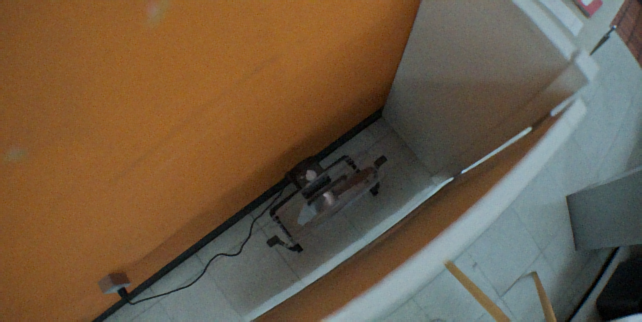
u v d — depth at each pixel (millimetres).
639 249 1071
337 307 422
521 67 584
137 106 423
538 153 437
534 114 614
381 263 628
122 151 475
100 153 433
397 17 738
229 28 429
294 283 1279
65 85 287
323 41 630
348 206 1264
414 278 397
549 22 466
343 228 1336
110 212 588
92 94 335
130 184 570
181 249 1167
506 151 680
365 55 817
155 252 989
